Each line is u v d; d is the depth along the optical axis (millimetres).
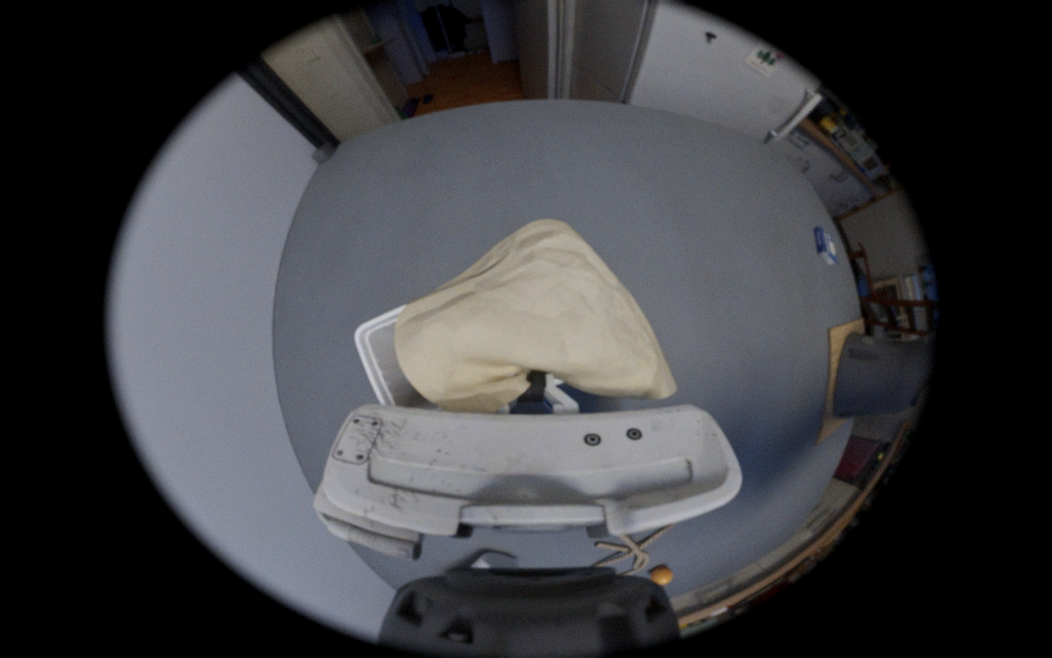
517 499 72
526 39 476
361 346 186
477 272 208
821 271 240
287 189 267
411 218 283
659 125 291
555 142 290
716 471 67
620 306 162
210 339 153
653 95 320
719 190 268
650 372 157
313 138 260
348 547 213
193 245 107
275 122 145
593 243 266
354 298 274
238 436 156
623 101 403
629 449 91
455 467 84
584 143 287
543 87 777
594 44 258
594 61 345
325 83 316
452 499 69
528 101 311
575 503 68
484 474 84
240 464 133
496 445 96
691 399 238
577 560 209
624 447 92
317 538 167
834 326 226
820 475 172
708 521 203
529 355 133
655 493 66
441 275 271
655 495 65
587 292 154
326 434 255
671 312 252
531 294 145
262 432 205
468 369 156
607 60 292
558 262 164
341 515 57
